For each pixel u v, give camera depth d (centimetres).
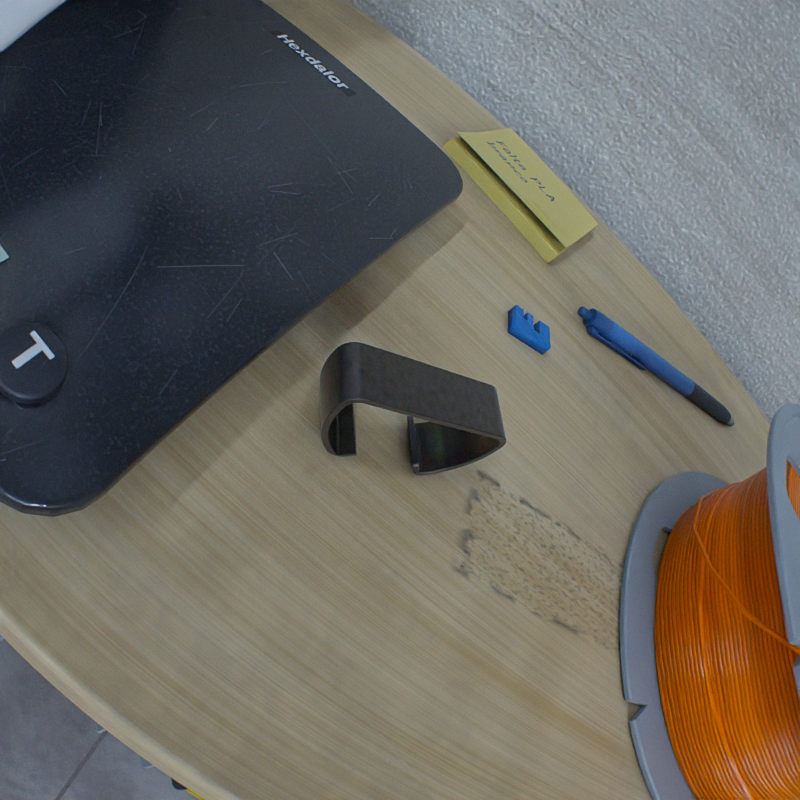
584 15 32.4
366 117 23.2
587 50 33.8
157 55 17.9
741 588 17.7
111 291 12.8
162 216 14.7
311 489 15.6
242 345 14.3
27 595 10.1
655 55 32.1
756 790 15.0
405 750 13.1
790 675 14.6
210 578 12.9
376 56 31.6
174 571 12.4
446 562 16.9
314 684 12.9
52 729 66.6
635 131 35.7
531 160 33.7
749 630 16.5
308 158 19.5
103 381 11.7
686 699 17.4
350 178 20.3
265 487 14.9
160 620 11.7
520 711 15.6
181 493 13.5
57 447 10.4
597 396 25.9
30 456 10.0
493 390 17.2
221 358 13.8
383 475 17.2
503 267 26.7
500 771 14.1
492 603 17.1
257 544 14.0
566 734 16.0
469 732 14.4
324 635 13.7
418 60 34.7
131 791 68.3
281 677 12.6
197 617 12.2
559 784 14.8
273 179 18.0
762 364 40.6
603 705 17.4
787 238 34.9
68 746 66.6
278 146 19.0
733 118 32.2
